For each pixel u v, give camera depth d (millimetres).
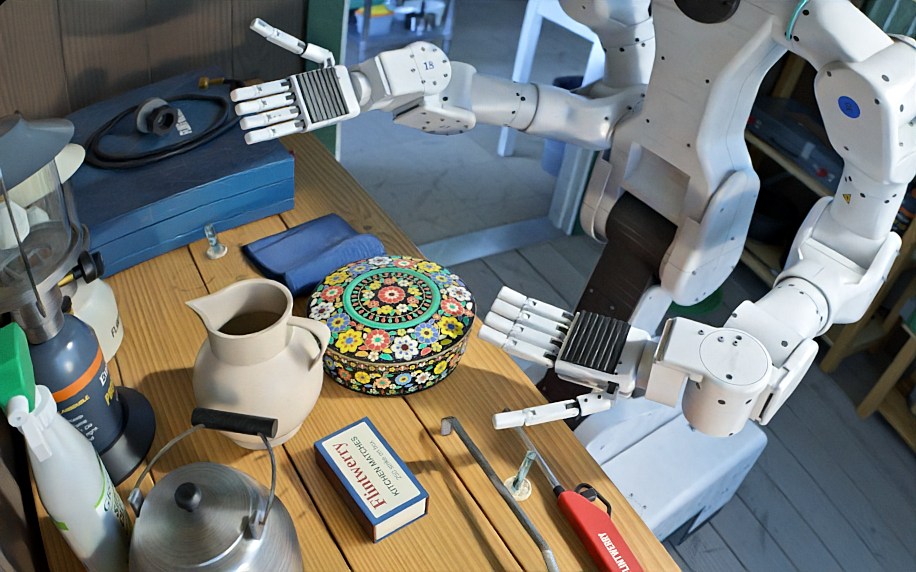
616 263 1025
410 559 689
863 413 2154
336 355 720
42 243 460
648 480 1360
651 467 1377
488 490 744
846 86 550
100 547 550
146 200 746
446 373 799
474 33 3359
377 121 2567
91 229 709
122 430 658
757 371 652
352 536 688
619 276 1033
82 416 587
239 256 857
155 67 994
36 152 341
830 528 1904
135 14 847
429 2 3083
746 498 1888
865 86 530
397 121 784
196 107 891
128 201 741
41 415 425
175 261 835
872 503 1991
